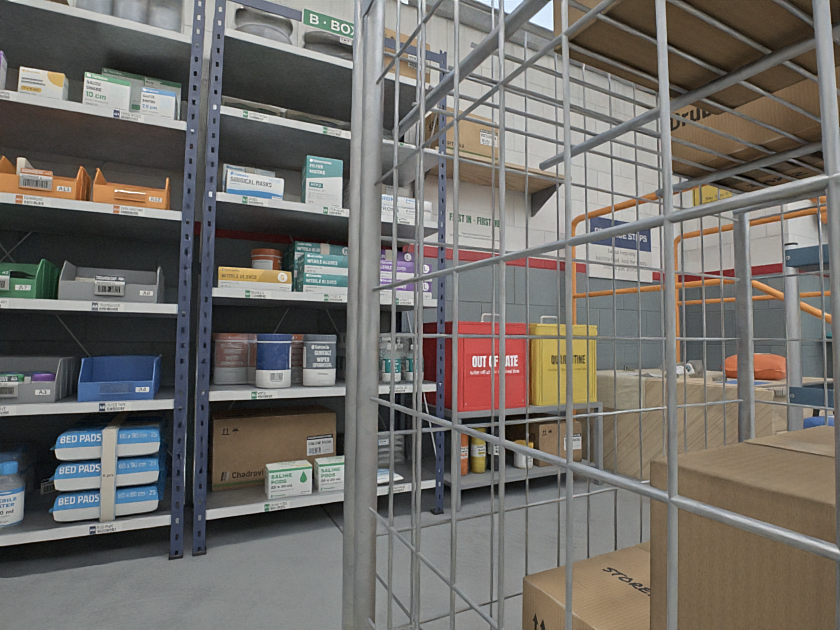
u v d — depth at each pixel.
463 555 1.497
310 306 1.970
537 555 1.500
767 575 0.276
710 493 0.309
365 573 0.419
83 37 1.480
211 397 1.503
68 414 1.713
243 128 1.670
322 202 1.725
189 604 1.189
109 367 1.560
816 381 2.203
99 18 1.405
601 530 1.699
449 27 2.555
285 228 1.934
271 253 1.858
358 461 0.427
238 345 1.728
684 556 0.323
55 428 1.693
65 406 1.326
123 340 1.805
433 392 2.105
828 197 0.123
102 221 1.502
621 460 2.432
